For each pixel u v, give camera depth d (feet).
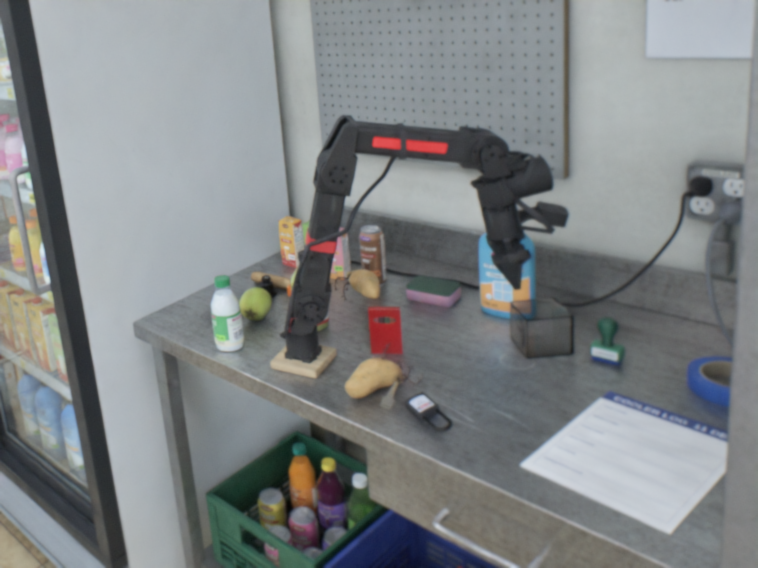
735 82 4.183
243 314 5.380
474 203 5.625
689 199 4.423
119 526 6.088
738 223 4.263
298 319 4.585
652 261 4.346
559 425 3.859
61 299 5.515
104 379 5.814
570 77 4.855
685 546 3.043
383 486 4.128
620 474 3.461
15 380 8.394
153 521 6.309
